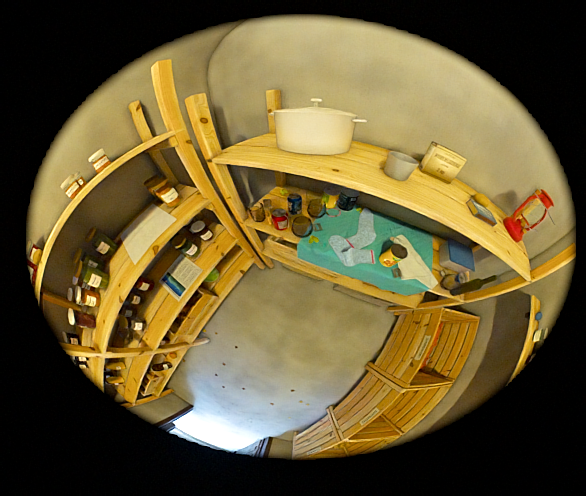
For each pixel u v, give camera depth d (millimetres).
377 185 261
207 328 1008
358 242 619
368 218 703
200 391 485
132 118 163
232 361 824
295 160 317
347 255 543
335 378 741
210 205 529
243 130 595
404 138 362
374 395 377
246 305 1187
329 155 351
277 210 592
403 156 264
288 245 1066
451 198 269
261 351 922
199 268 697
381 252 595
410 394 342
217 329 1016
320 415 396
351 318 1121
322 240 630
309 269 967
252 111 468
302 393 630
